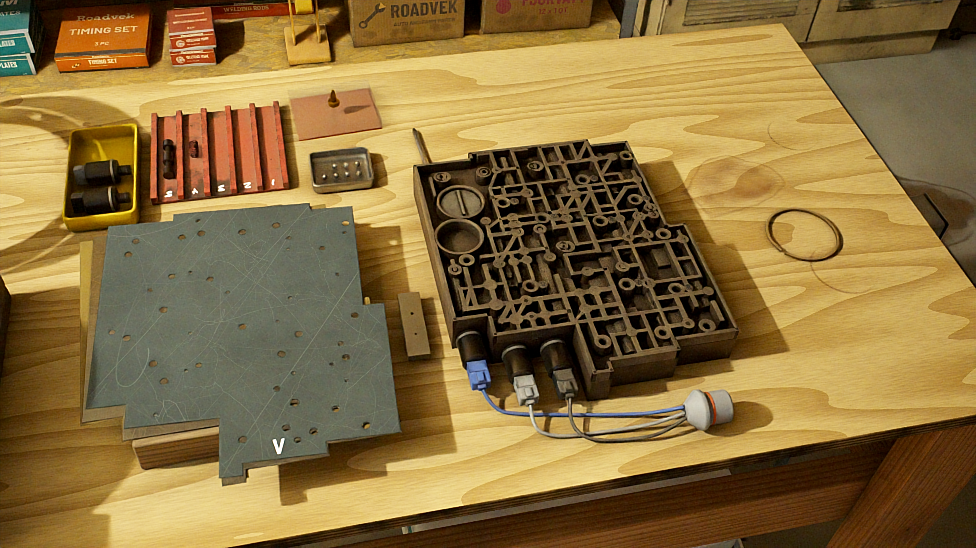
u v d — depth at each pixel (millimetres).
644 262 996
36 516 821
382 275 1019
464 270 970
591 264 1000
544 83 1251
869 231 1095
